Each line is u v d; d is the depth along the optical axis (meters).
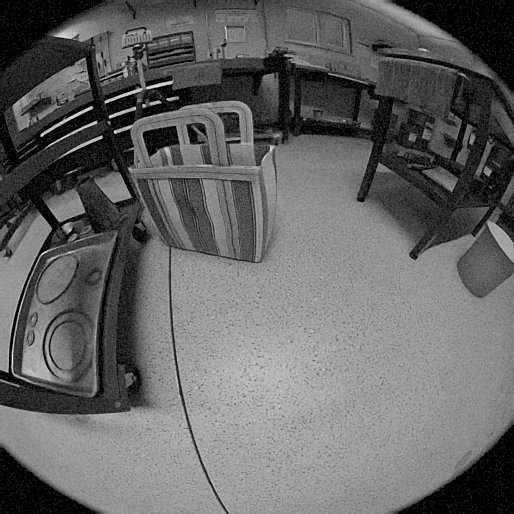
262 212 0.467
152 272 0.642
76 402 0.142
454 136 1.305
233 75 1.352
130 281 0.619
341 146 1.543
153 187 0.473
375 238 0.704
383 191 0.962
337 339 0.465
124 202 0.637
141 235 0.720
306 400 0.364
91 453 0.187
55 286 0.414
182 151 0.546
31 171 0.151
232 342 0.480
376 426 0.275
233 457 0.261
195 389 0.394
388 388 0.345
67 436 0.203
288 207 0.847
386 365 0.392
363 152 1.465
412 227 0.748
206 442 0.292
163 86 0.877
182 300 0.568
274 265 0.640
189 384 0.403
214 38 0.872
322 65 1.251
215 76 0.845
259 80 1.346
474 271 0.452
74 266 0.462
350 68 1.242
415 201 0.907
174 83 0.824
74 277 0.435
